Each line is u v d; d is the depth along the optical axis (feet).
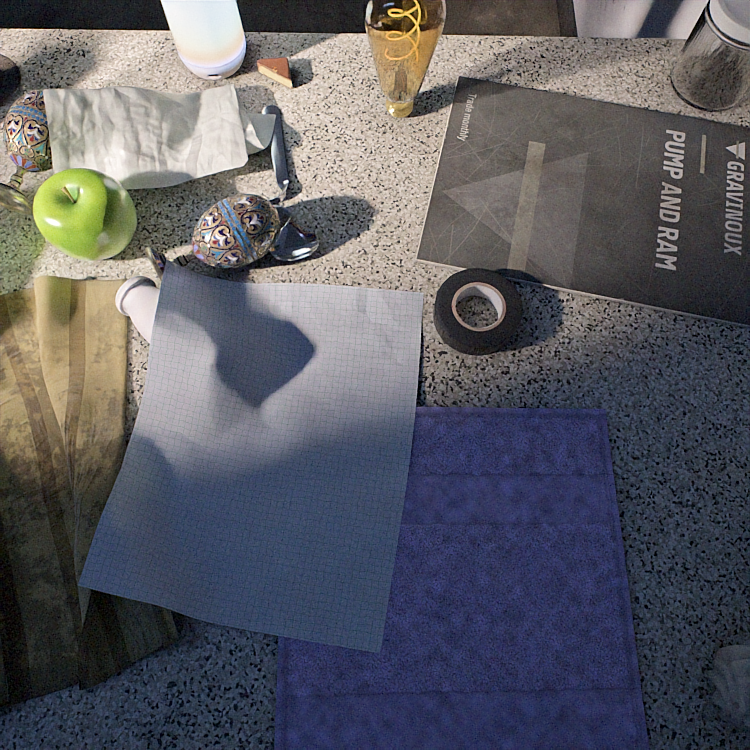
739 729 1.426
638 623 1.501
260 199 1.714
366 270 1.821
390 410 1.660
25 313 1.761
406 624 1.484
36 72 2.063
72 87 2.043
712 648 1.483
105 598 1.497
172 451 1.628
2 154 1.951
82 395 1.643
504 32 5.352
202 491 1.599
